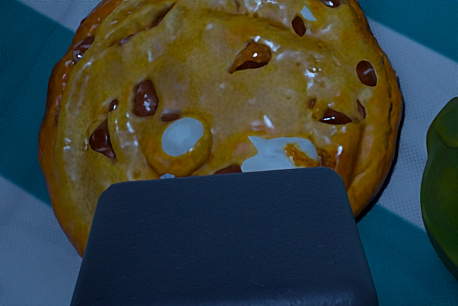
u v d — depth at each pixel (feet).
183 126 0.945
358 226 0.967
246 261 0.375
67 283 1.000
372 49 0.979
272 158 0.927
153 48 0.988
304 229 0.398
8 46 1.090
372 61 0.970
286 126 0.942
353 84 0.957
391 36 1.019
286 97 0.949
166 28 0.989
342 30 0.980
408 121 0.989
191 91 0.966
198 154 0.941
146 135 0.963
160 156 0.949
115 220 0.412
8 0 1.107
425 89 0.996
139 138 0.965
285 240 0.389
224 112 0.952
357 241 0.393
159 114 0.962
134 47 0.992
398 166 0.977
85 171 0.975
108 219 0.414
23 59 1.082
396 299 0.941
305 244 0.386
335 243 0.386
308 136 0.942
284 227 0.400
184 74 0.973
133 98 0.977
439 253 0.822
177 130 0.943
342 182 0.450
